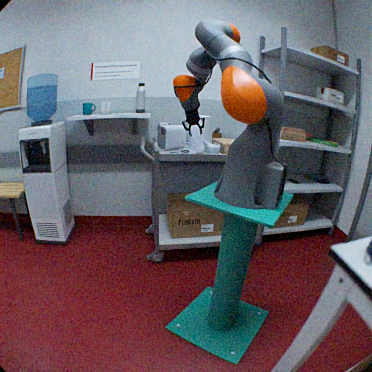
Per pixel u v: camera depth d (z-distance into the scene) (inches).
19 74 55.74
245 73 27.83
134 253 69.13
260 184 31.27
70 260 61.19
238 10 62.17
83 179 75.07
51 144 56.20
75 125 68.04
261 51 67.72
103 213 80.85
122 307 48.38
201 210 65.28
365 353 31.43
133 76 66.00
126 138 73.04
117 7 55.51
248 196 31.14
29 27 49.94
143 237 77.99
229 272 37.86
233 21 63.71
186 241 65.89
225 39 31.00
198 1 59.19
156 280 58.93
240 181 31.33
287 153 84.86
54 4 48.96
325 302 14.94
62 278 53.41
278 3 62.10
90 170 74.47
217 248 75.06
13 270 50.43
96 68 62.55
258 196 31.86
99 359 33.51
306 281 59.34
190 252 72.19
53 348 32.47
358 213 69.70
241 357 37.35
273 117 29.48
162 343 40.19
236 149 31.30
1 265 50.46
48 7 48.78
